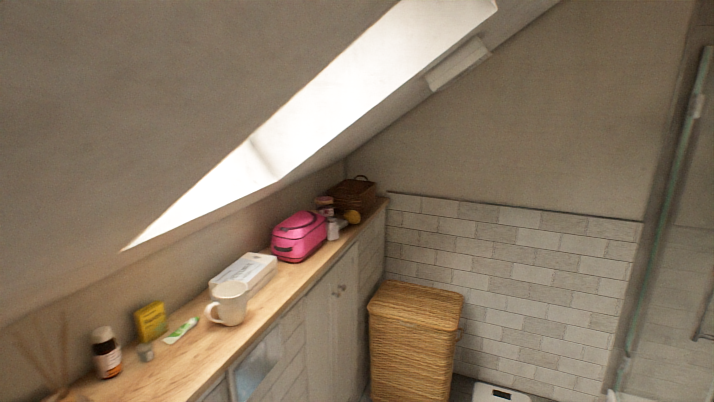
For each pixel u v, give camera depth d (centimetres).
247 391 106.4
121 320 98.4
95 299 91.2
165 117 35.5
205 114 40.6
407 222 218.3
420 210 213.4
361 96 109.2
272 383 122.2
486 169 195.0
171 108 34.6
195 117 39.7
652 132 165.3
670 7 151.6
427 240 217.0
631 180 173.3
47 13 18.2
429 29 97.6
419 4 96.8
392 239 224.9
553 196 187.1
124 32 22.4
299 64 44.2
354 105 110.7
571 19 164.3
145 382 88.4
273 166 126.9
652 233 175.5
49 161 30.1
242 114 47.7
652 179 170.0
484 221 202.1
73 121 27.2
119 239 67.2
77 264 65.0
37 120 24.7
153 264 105.6
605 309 192.6
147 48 25.0
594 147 174.8
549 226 190.9
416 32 98.9
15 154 26.6
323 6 34.8
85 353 90.5
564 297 198.3
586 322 197.8
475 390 220.3
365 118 122.3
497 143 189.5
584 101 171.2
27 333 78.4
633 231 178.1
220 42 29.7
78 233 50.5
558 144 179.8
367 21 45.1
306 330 140.6
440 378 193.8
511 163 189.8
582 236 186.7
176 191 61.6
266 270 128.4
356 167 221.1
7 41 18.2
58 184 34.5
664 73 158.1
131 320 101.2
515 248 200.2
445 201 206.7
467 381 229.9
